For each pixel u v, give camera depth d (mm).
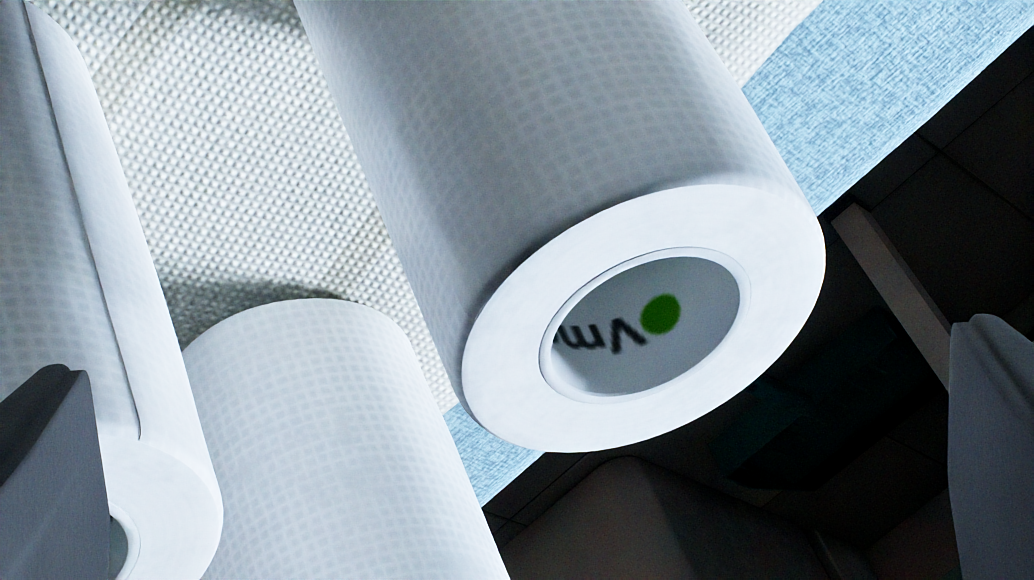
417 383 287
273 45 250
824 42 288
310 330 281
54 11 234
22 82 216
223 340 281
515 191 188
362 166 218
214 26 245
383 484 264
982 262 1918
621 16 201
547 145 188
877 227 1745
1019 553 101
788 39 285
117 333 194
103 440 184
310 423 270
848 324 1921
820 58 290
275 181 269
